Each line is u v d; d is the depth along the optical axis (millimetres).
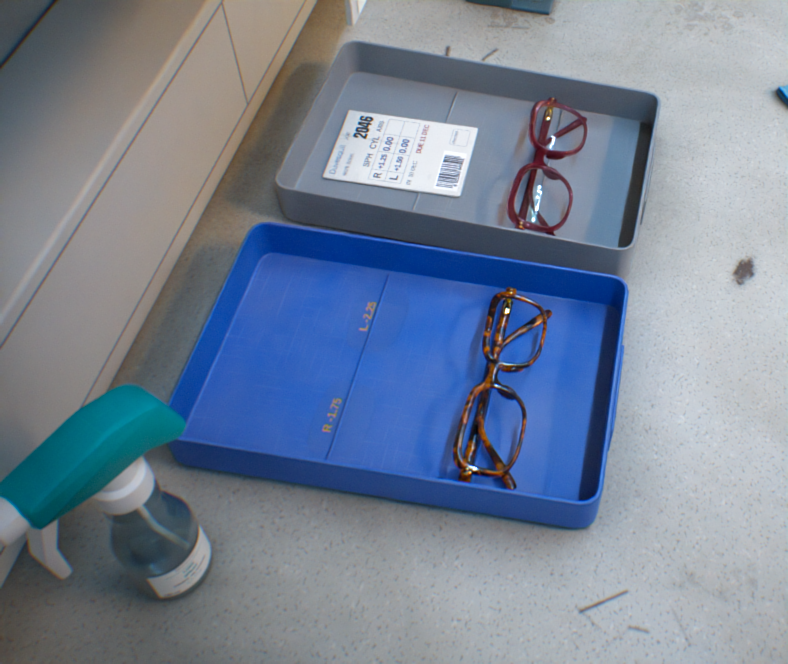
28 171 567
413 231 708
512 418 632
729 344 689
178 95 654
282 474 585
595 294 686
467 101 816
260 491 594
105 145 585
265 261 695
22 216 547
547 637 553
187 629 541
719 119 835
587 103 810
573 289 685
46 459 426
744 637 562
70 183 564
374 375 644
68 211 552
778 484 624
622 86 852
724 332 695
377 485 579
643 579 578
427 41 869
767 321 704
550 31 891
